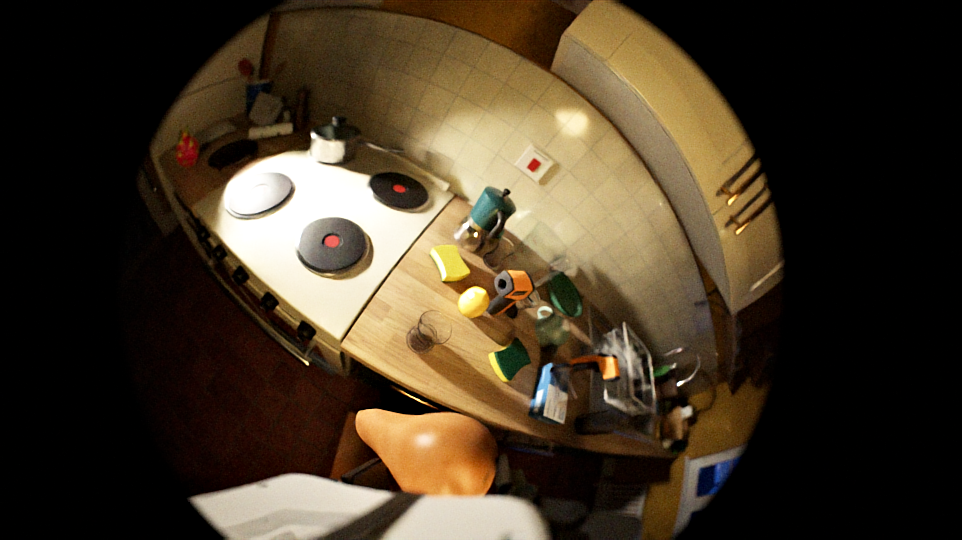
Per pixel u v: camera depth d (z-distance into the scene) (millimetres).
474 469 79
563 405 393
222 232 258
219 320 740
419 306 410
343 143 442
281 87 439
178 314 559
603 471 1355
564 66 222
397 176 574
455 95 432
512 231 718
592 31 84
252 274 286
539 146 473
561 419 371
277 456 608
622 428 520
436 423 101
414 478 76
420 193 578
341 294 345
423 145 583
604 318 798
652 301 649
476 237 517
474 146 540
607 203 502
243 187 311
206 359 606
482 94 410
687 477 524
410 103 479
